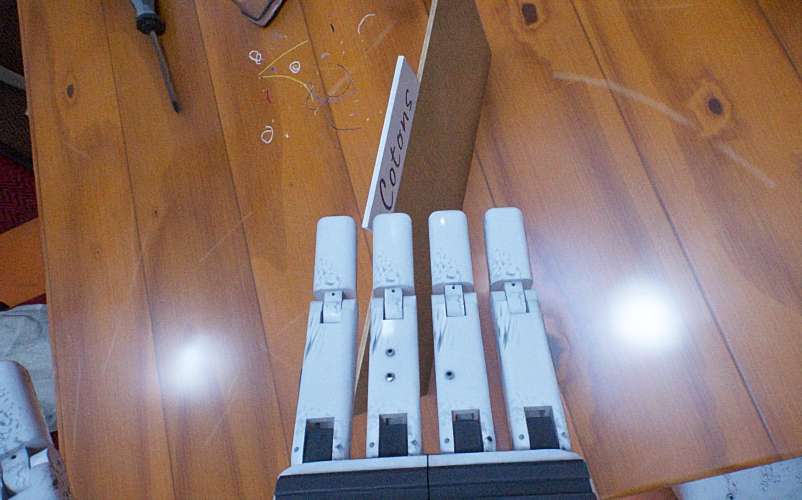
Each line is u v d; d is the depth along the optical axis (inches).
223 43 20.36
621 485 13.49
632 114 15.18
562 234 15.12
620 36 15.72
